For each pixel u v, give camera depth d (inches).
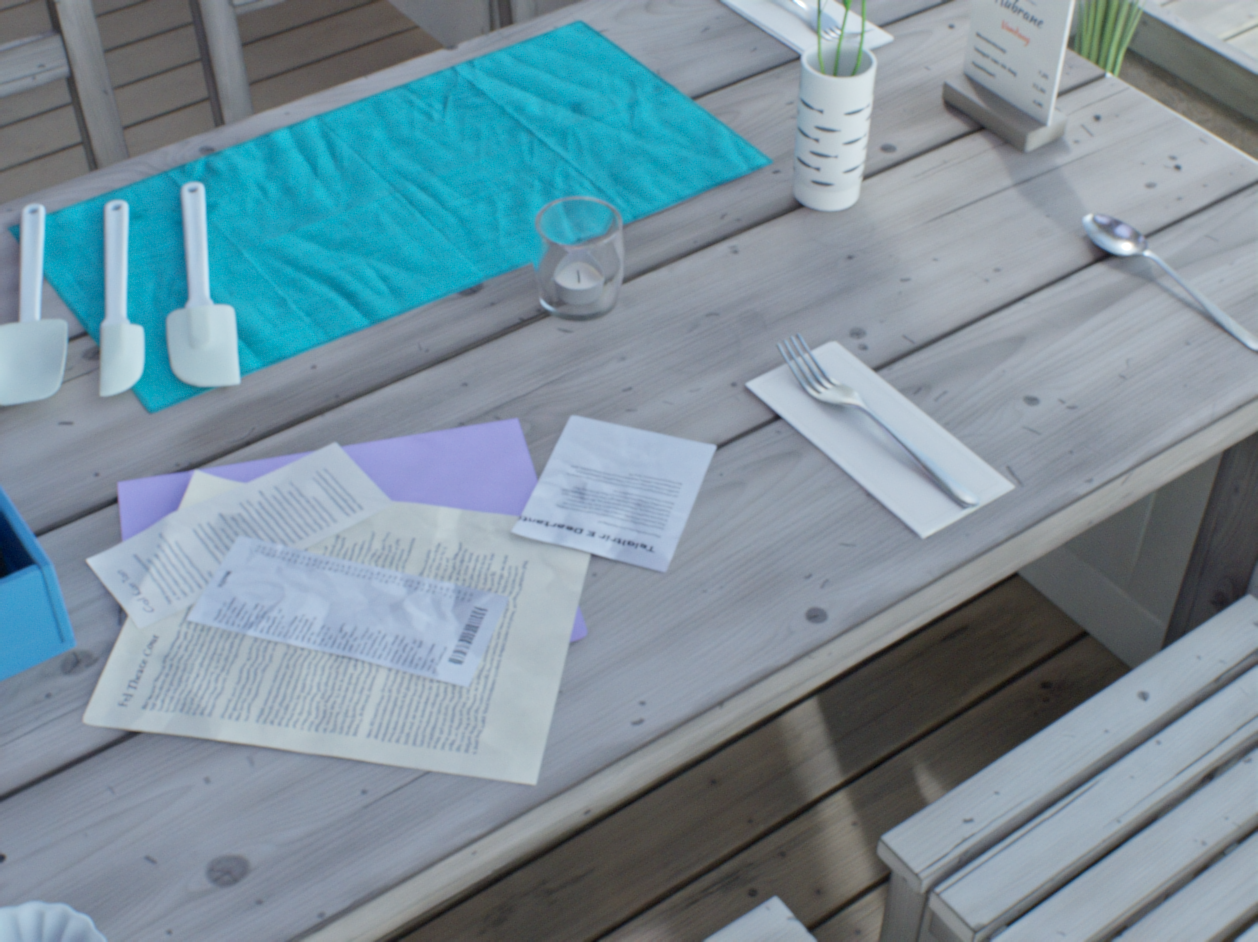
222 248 56.92
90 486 49.24
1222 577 64.99
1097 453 50.54
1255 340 54.04
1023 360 53.39
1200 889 54.23
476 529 48.16
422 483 49.46
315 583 46.69
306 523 48.25
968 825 55.84
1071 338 54.15
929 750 80.55
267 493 49.05
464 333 54.08
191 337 53.17
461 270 56.21
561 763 42.67
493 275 56.04
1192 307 55.29
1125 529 80.68
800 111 56.88
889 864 55.60
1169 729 58.53
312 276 55.93
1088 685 83.31
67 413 51.36
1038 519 48.66
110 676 44.41
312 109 62.77
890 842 55.37
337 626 45.59
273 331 54.00
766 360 53.36
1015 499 49.19
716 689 44.33
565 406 51.82
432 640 45.28
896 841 55.40
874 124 62.42
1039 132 60.92
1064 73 64.97
